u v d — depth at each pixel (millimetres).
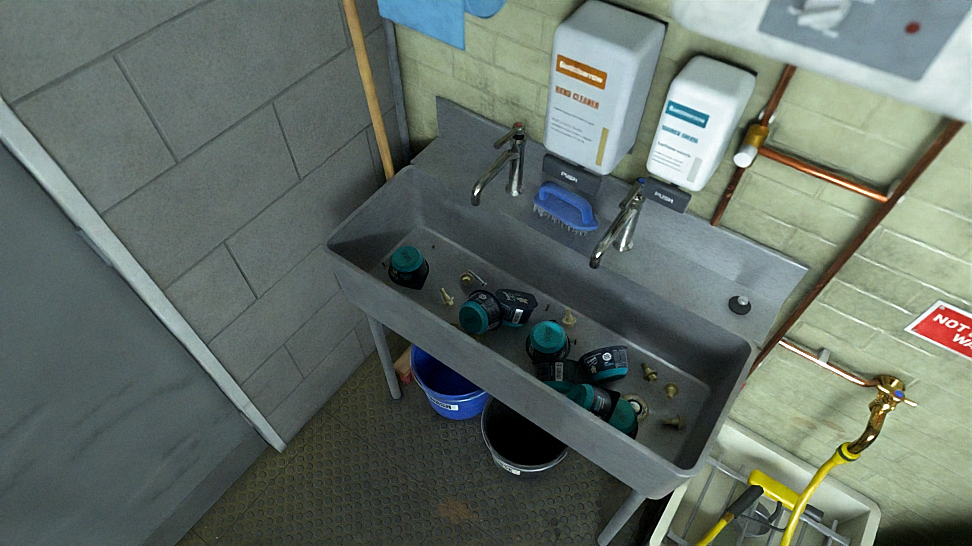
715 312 1183
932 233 928
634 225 1218
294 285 1522
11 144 828
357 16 1100
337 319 1785
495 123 1347
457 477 1836
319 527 1752
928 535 1448
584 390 1195
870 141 888
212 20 984
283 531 1746
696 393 1297
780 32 567
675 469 998
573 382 1244
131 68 911
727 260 1200
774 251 1123
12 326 997
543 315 1418
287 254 1437
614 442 1061
